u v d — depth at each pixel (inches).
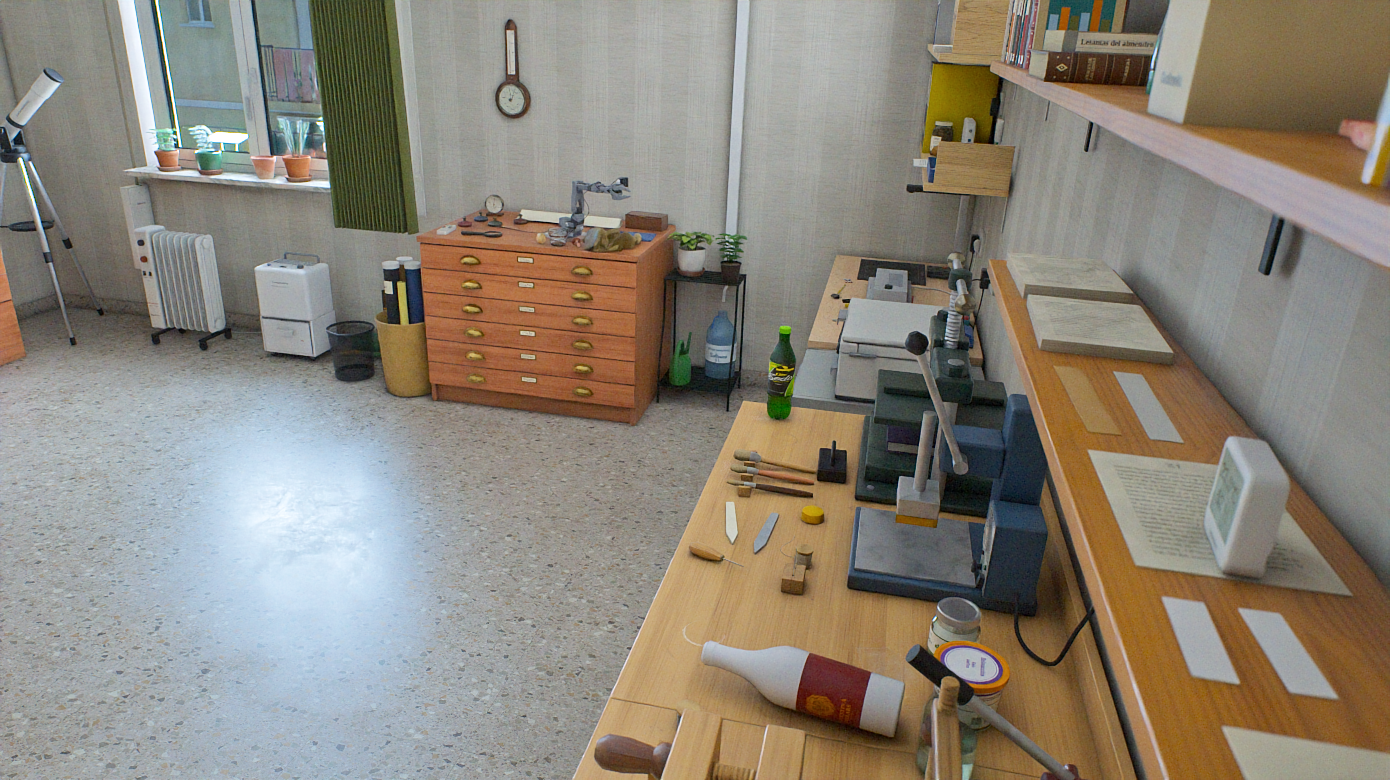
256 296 210.40
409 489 144.38
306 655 106.50
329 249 201.94
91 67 198.81
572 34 174.17
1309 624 23.68
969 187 119.34
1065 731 50.07
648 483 149.28
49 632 108.60
